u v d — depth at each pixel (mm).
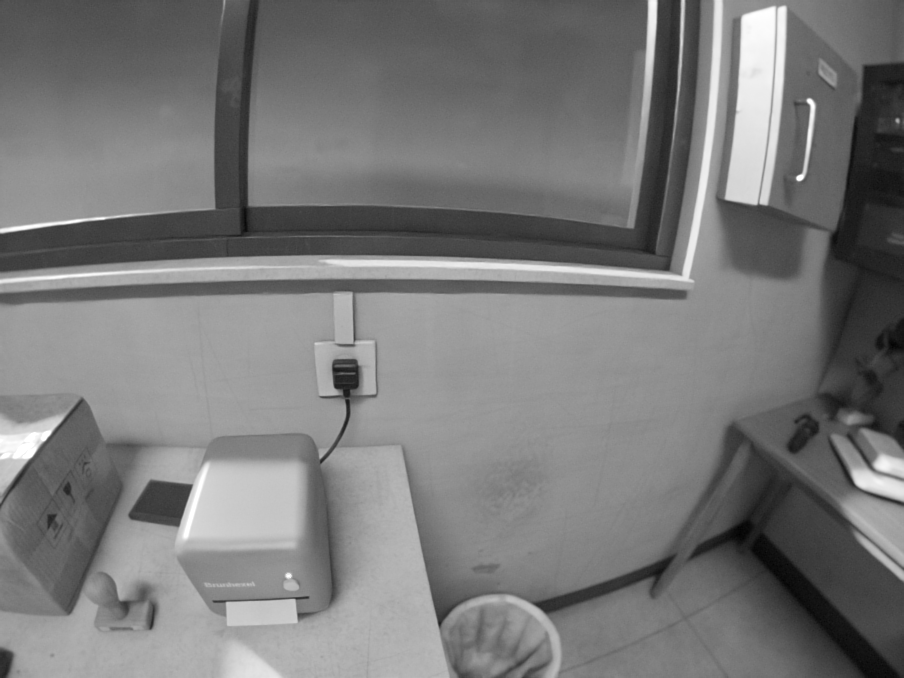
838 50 492
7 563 164
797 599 883
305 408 521
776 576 996
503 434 627
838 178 479
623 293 578
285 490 302
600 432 689
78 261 391
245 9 342
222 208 439
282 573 251
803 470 577
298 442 367
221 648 243
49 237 366
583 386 631
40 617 190
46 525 216
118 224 399
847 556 749
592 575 945
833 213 507
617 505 814
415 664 268
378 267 452
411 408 563
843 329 867
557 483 717
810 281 721
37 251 367
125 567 284
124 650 204
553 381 609
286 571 252
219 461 319
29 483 209
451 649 651
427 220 544
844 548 767
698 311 640
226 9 334
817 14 448
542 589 901
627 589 1052
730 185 518
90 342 396
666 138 566
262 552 244
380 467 526
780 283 685
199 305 427
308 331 480
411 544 404
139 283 376
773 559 1029
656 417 721
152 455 456
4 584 165
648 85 540
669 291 602
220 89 377
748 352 736
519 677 692
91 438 327
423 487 632
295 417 522
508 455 650
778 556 1011
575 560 875
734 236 597
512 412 613
